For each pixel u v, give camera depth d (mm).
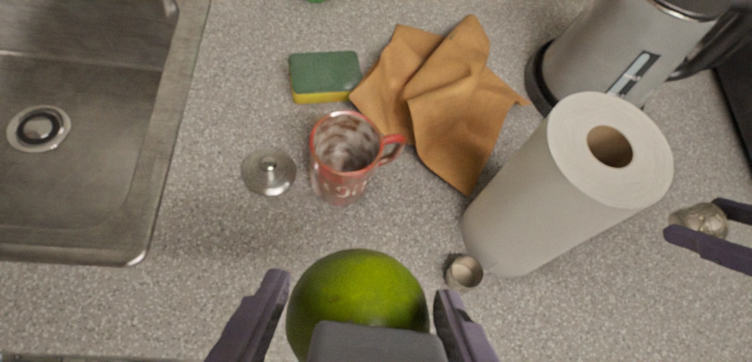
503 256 513
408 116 630
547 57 672
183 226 537
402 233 572
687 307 583
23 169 710
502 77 708
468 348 172
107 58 805
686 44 536
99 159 735
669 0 501
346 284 211
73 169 721
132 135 761
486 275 563
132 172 733
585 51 596
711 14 503
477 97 647
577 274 581
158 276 508
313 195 577
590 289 575
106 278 500
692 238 402
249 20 686
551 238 438
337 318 204
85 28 747
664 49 539
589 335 549
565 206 387
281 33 683
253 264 529
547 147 380
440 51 631
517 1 788
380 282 213
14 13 723
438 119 590
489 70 708
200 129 595
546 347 535
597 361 537
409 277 228
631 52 555
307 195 576
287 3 711
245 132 602
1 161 710
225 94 623
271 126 612
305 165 594
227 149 588
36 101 763
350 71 631
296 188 578
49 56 801
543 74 677
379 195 590
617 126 396
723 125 729
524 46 743
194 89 620
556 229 420
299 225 557
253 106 621
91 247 509
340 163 598
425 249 567
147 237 522
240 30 675
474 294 551
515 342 533
